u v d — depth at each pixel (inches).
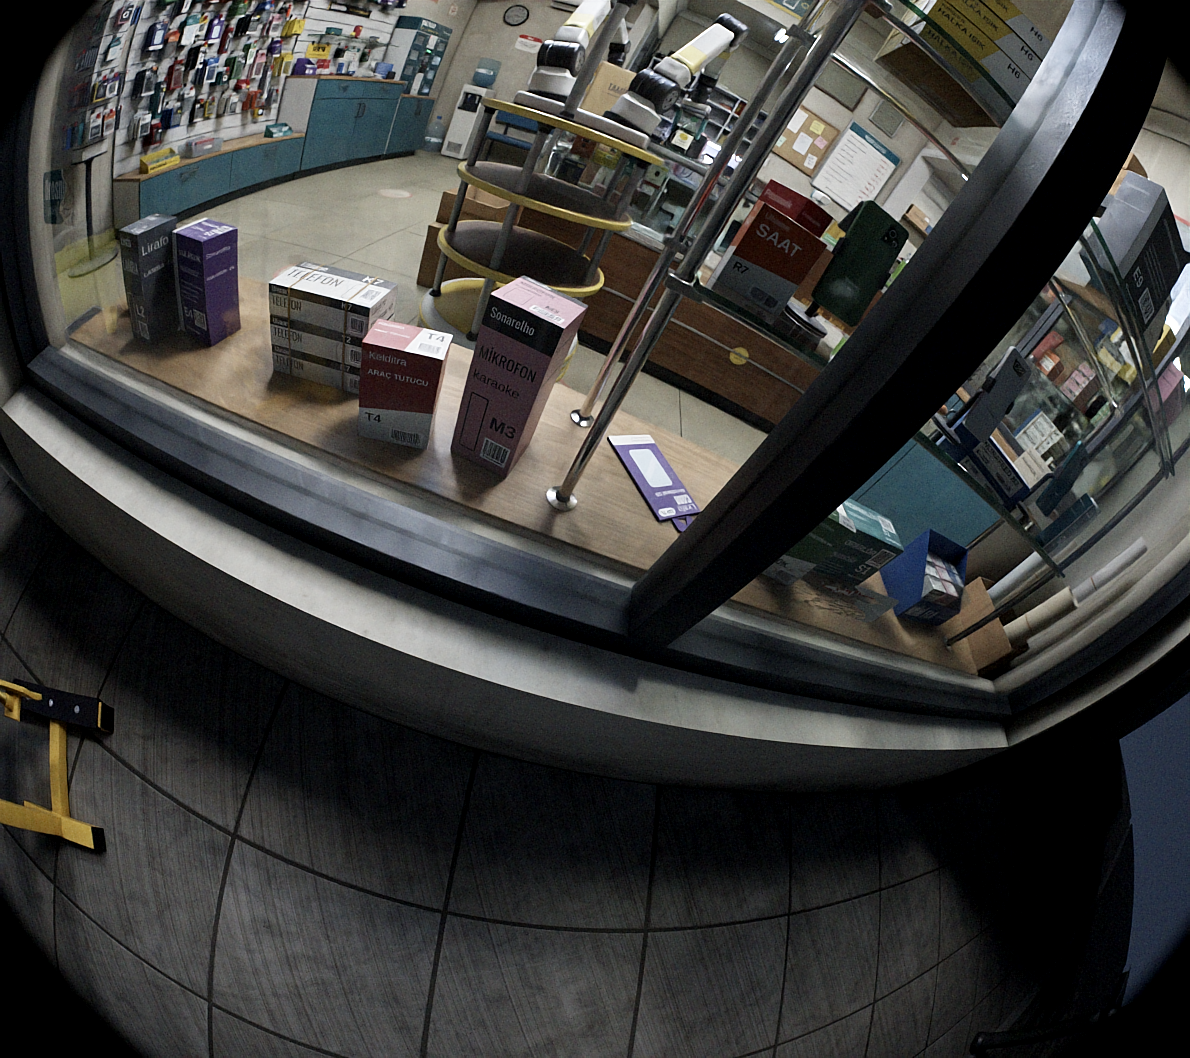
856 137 78.08
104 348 14.42
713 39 30.07
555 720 20.13
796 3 51.53
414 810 24.66
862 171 85.09
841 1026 18.14
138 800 13.51
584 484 25.40
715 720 19.93
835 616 27.73
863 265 15.12
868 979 22.73
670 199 176.80
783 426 12.75
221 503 15.51
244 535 15.36
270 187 76.02
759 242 13.88
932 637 32.18
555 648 19.13
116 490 12.40
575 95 30.72
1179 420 18.85
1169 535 19.84
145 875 10.11
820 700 23.41
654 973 21.44
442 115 147.14
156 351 16.74
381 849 21.72
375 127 100.78
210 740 19.98
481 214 59.23
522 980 18.54
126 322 16.30
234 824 17.37
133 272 12.69
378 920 18.04
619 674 19.59
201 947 9.17
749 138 143.86
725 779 29.99
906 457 54.68
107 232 36.50
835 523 23.00
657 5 76.64
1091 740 50.64
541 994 18.07
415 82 104.53
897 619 31.16
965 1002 17.99
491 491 22.19
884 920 28.53
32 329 8.77
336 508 16.43
